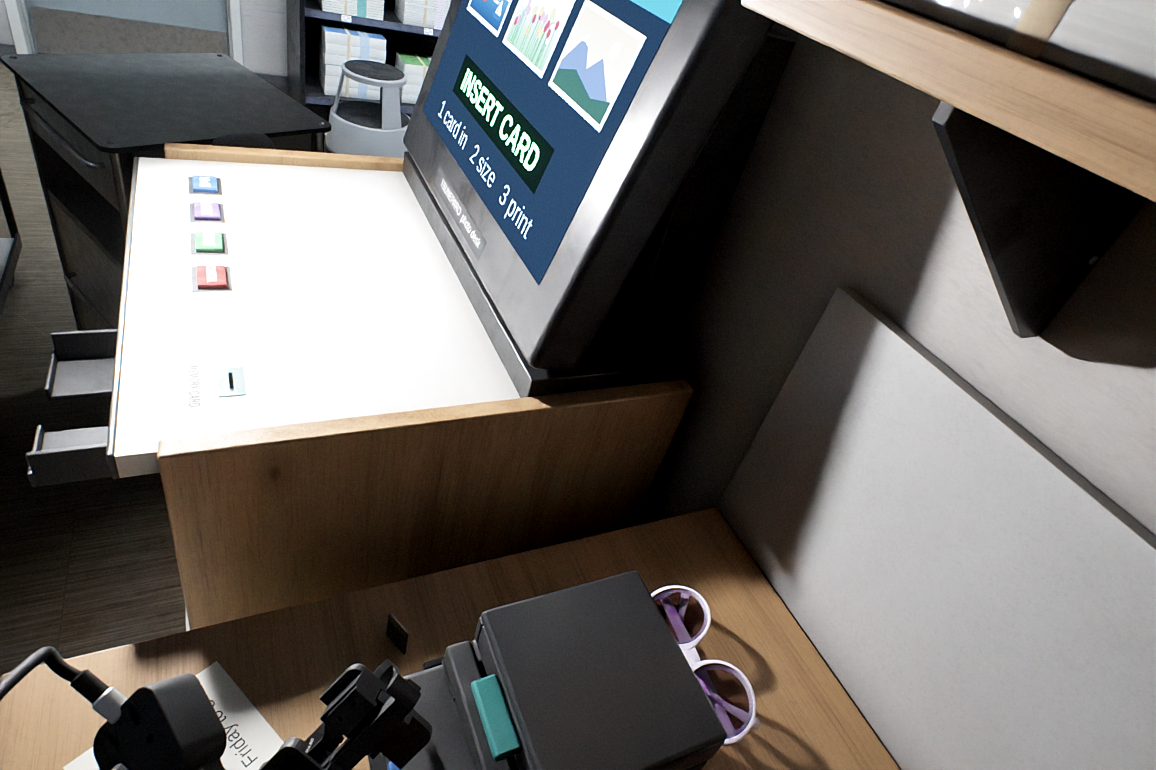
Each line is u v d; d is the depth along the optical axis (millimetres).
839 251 601
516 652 433
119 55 1419
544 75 690
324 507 622
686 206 655
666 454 869
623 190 567
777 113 653
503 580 616
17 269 2103
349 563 691
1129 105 200
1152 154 196
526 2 740
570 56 653
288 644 523
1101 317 425
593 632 458
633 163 558
